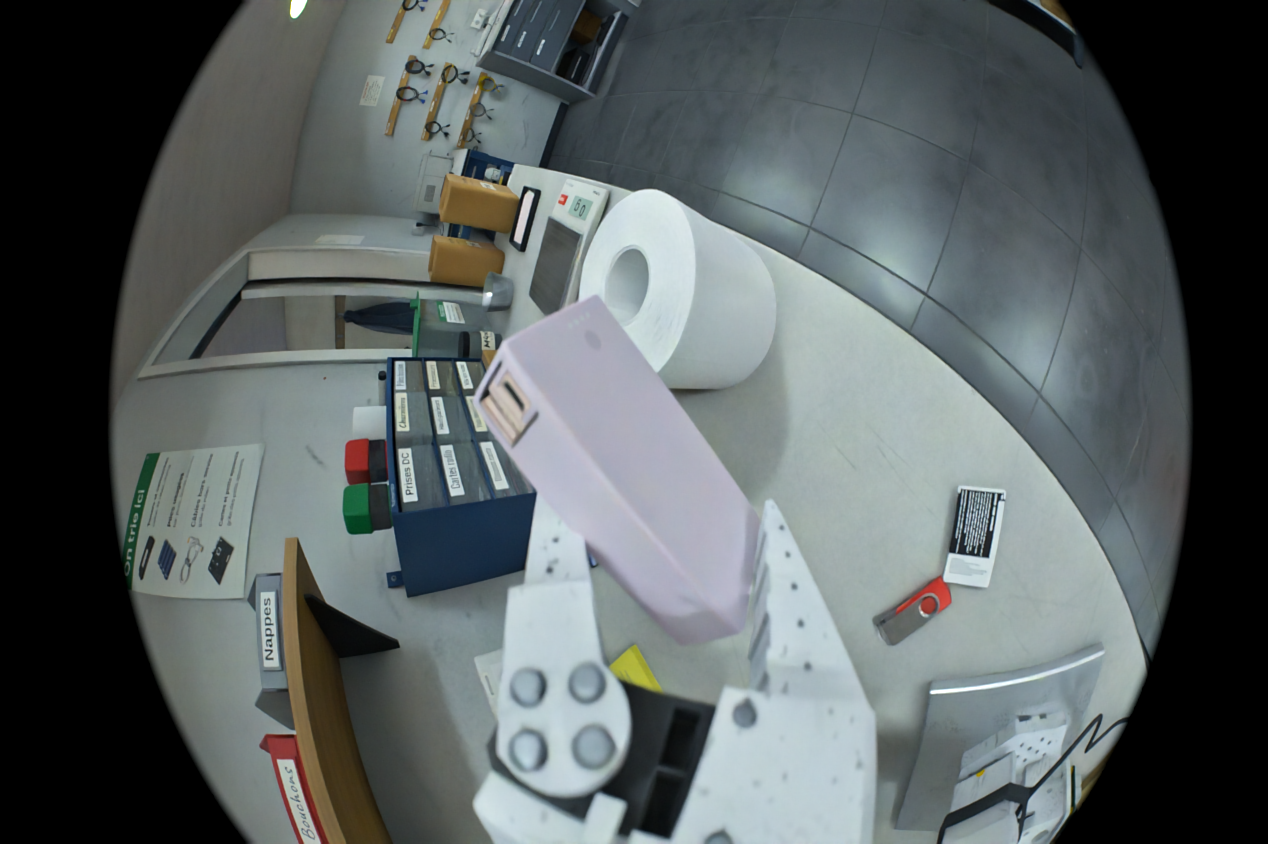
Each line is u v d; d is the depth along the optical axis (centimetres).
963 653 12.7
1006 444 11.9
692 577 7.9
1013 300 51.9
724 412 27.4
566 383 7.8
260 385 39.1
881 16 57.4
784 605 6.8
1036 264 43.5
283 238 90.1
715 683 28.4
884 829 12.8
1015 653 9.5
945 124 56.1
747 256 21.6
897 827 11.3
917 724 14.0
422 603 35.7
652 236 18.7
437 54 134.6
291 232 99.0
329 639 21.2
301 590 17.5
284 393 42.9
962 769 8.6
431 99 154.3
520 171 61.6
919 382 16.3
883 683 16.8
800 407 22.6
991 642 11.2
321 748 9.6
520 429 7.8
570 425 7.3
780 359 23.6
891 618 16.4
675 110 139.2
